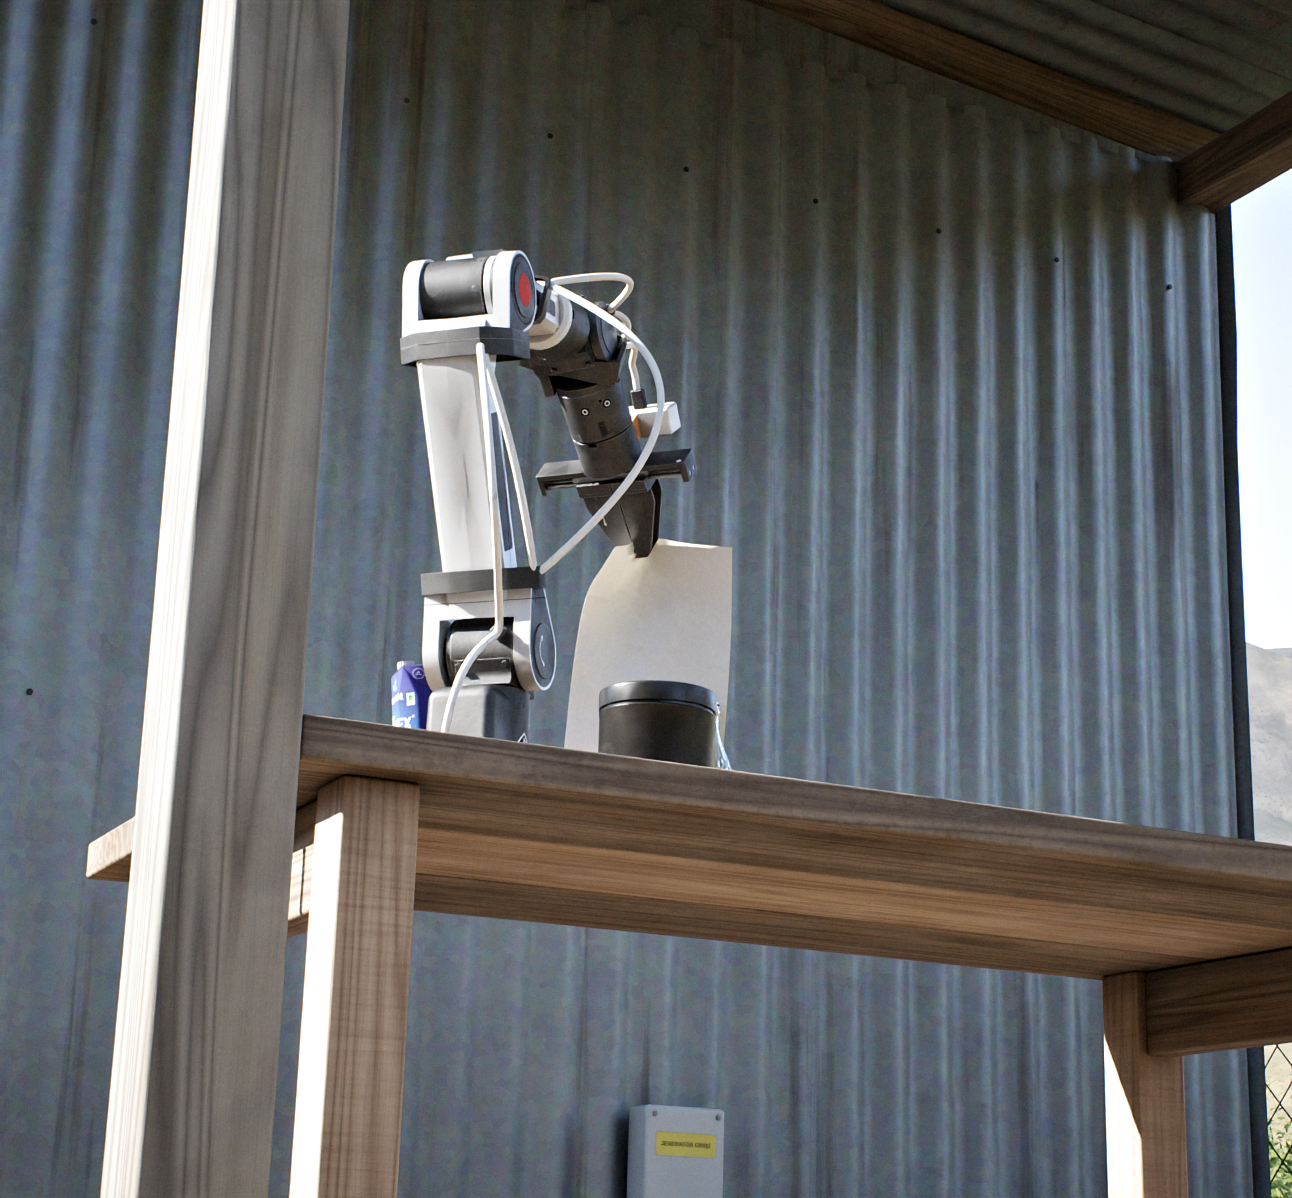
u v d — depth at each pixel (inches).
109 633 129.06
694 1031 138.45
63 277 132.19
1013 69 166.90
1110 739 155.91
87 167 134.31
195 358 62.90
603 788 67.04
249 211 63.49
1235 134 164.92
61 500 129.52
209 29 66.64
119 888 125.84
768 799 69.24
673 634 92.13
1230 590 163.75
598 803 68.01
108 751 127.77
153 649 62.41
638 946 138.41
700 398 148.68
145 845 60.25
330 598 134.68
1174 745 157.87
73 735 126.71
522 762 66.16
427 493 138.72
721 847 73.83
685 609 92.13
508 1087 132.26
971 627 153.08
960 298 159.07
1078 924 85.77
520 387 143.35
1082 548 158.75
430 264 78.59
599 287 146.92
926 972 145.99
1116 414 162.65
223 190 63.32
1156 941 88.90
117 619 129.62
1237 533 164.44
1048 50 167.68
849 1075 141.71
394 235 141.55
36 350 131.10
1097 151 166.88
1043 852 73.10
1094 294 163.50
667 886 80.73
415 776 65.23
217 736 59.83
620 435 89.10
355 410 138.53
